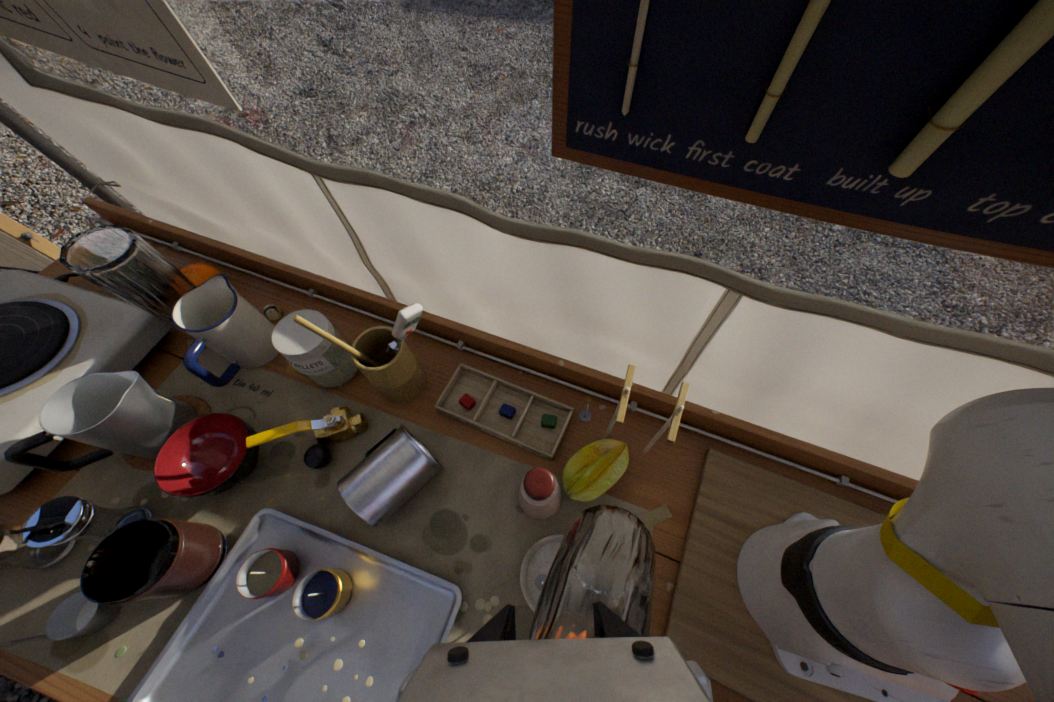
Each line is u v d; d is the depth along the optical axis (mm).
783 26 266
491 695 103
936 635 325
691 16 277
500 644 129
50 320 665
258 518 585
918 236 344
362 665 520
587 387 677
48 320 666
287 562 544
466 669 115
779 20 264
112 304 694
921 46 254
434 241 680
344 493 535
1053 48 242
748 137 315
